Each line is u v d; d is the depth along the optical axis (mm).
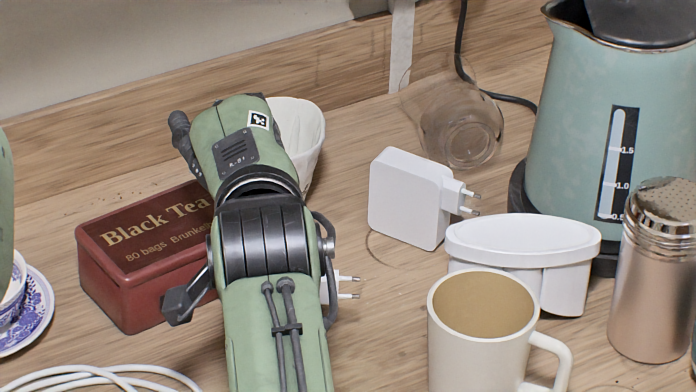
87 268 1384
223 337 1372
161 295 1363
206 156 1275
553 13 1400
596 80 1368
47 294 1381
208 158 1272
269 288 1117
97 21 1450
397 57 1640
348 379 1337
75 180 1517
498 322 1332
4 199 520
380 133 1607
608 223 1426
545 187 1448
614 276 1443
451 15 1648
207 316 1392
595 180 1410
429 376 1313
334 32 1582
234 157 1254
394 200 1456
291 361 1090
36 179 1493
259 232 1141
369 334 1380
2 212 515
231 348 1112
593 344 1378
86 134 1495
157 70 1513
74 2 1427
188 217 1395
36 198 1505
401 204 1454
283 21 1558
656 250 1287
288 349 1094
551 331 1390
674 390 1337
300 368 1080
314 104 1490
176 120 1348
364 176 1552
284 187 1217
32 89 1453
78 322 1380
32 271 1403
